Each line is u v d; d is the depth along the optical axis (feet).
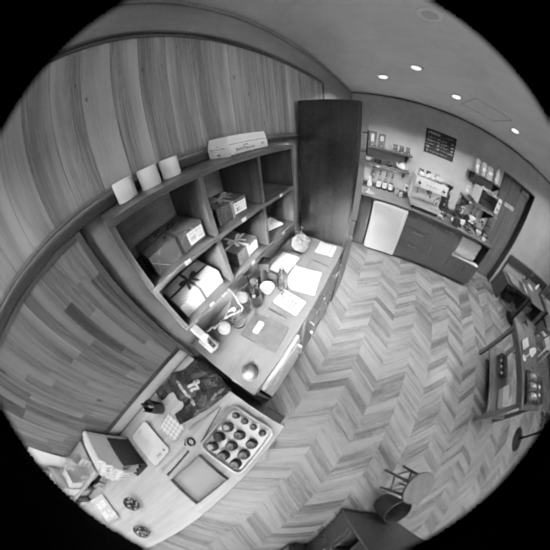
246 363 2.514
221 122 1.735
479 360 3.291
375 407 3.637
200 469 1.250
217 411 2.046
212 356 2.603
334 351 5.222
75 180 0.671
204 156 1.717
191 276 1.941
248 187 2.066
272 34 1.186
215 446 1.528
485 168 3.296
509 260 4.062
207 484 1.053
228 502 1.621
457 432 1.817
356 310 6.254
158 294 1.277
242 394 3.353
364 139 2.913
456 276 6.177
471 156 3.579
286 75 2.064
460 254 5.612
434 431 2.324
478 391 2.445
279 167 2.487
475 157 3.433
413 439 2.447
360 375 4.493
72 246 0.811
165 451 1.339
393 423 3.092
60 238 0.665
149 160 1.260
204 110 1.446
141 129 1.003
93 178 0.830
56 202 0.567
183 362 2.646
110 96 0.509
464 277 5.836
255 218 2.373
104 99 0.480
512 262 3.896
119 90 0.539
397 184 7.296
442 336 4.690
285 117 2.688
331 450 2.923
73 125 0.378
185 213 1.720
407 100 3.978
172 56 0.652
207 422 1.893
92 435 0.688
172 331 2.355
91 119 0.504
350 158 2.970
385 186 7.522
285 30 1.090
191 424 1.833
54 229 0.620
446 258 6.170
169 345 2.219
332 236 4.549
